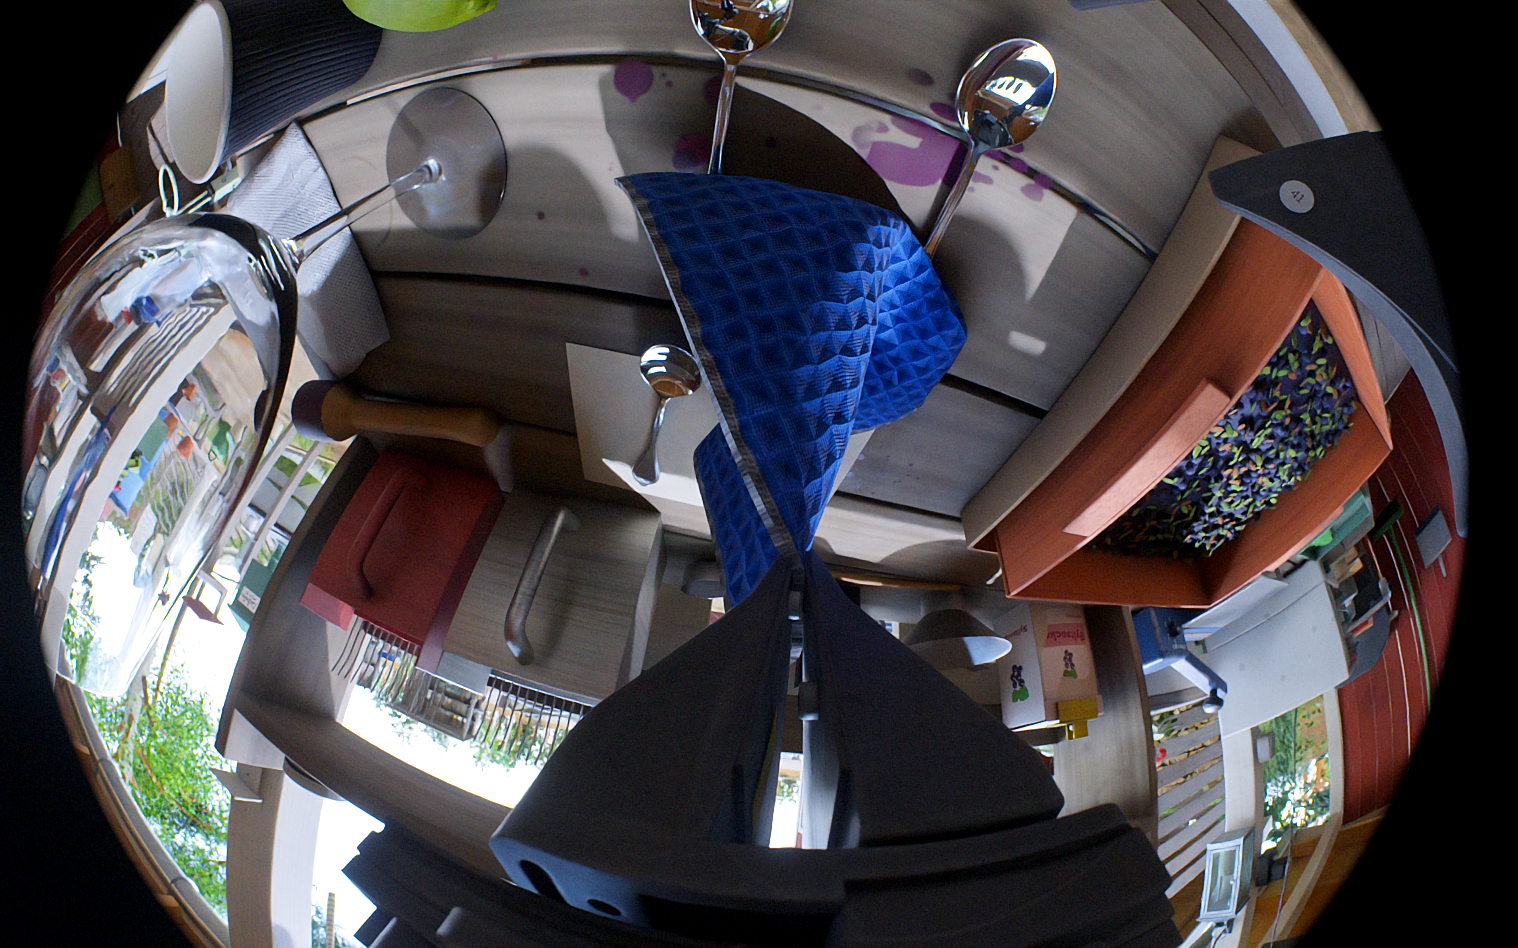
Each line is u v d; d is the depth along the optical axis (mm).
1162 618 366
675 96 111
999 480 235
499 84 101
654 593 346
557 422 258
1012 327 165
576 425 257
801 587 89
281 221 113
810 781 60
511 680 300
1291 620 262
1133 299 132
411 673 6873
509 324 199
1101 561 246
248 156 83
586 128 120
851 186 132
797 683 325
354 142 106
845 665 52
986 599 394
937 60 88
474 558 305
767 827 60
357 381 244
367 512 269
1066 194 313
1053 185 311
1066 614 381
